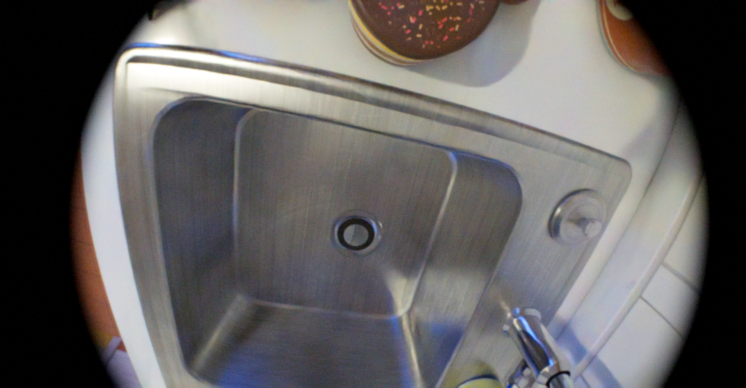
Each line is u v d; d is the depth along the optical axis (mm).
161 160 231
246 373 381
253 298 492
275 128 373
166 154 236
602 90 232
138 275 261
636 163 269
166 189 247
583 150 252
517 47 212
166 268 268
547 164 257
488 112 233
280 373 396
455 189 425
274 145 382
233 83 201
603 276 325
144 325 295
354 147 396
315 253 465
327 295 506
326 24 193
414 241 475
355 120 223
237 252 449
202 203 321
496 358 377
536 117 239
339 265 480
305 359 427
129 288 271
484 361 377
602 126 248
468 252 366
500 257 303
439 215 457
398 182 425
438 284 437
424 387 412
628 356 283
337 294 507
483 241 337
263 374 387
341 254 469
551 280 323
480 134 238
